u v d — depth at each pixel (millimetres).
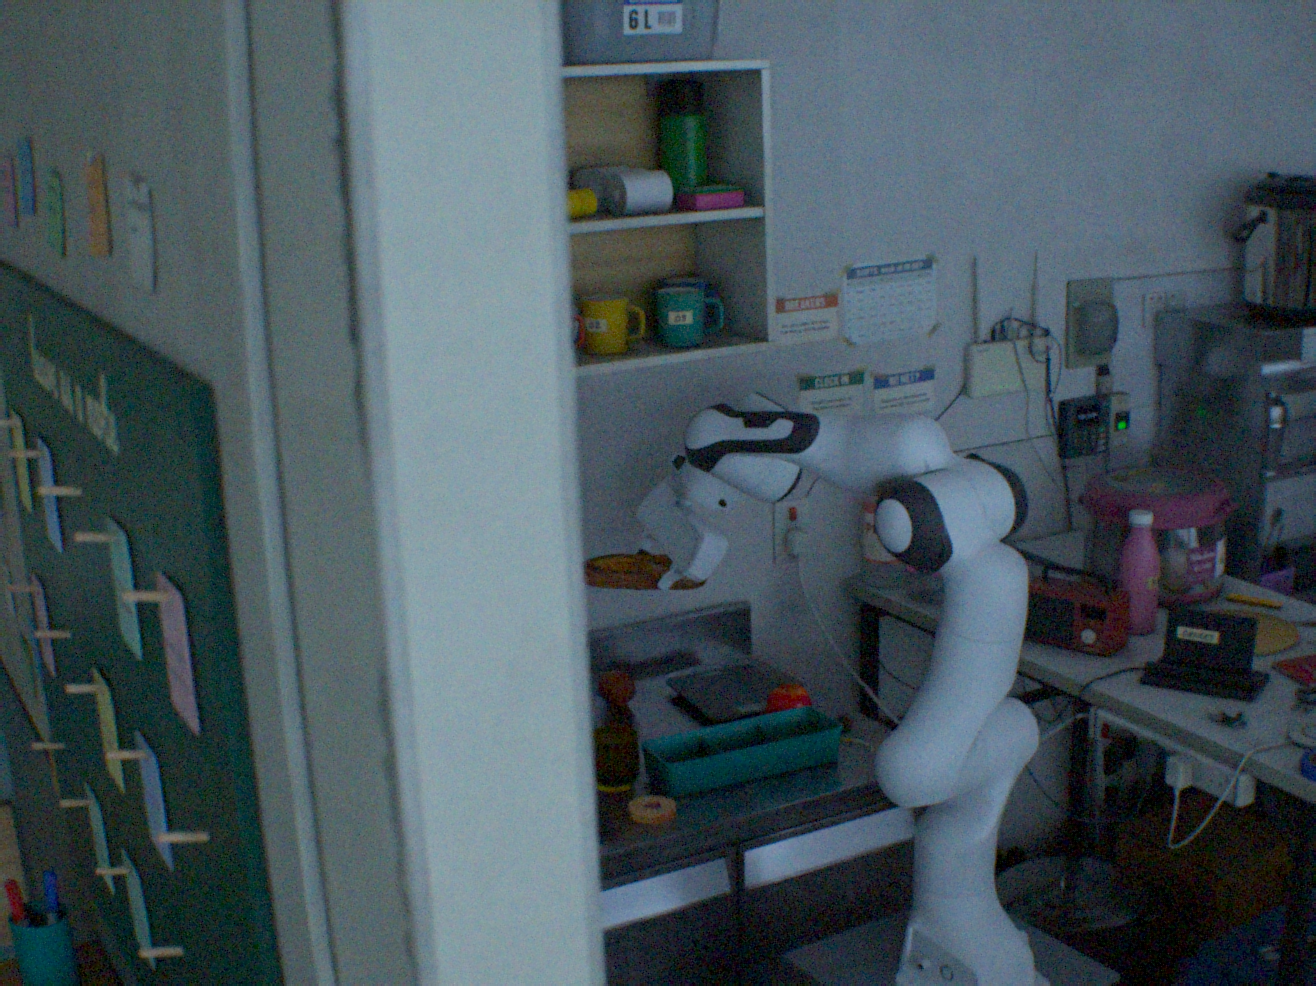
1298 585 3900
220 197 960
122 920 1694
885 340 3261
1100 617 2847
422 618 820
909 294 3261
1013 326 3357
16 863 2649
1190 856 3362
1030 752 2331
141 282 1165
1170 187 3527
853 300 3204
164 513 1147
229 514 1051
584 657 866
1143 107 3442
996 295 3365
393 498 798
